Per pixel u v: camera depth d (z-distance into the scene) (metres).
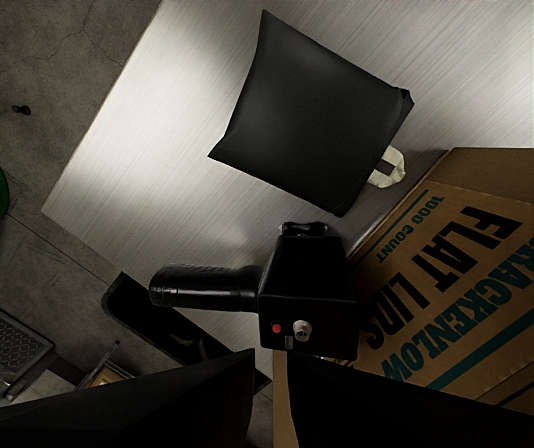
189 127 0.275
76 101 1.125
